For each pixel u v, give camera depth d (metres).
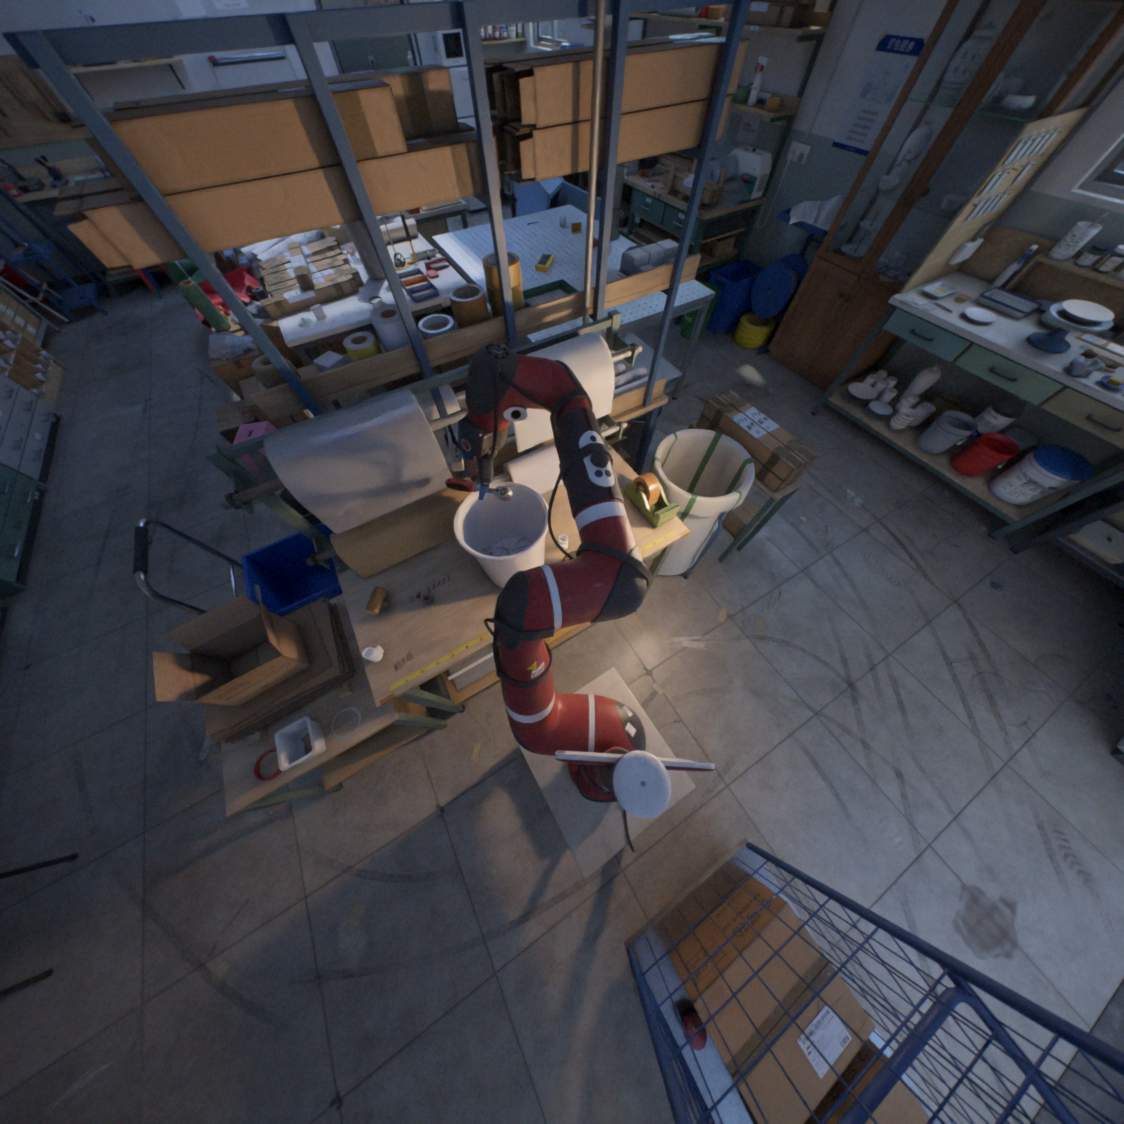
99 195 0.556
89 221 0.534
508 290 0.883
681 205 2.750
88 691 1.757
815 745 1.581
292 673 1.095
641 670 1.759
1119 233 1.660
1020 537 2.104
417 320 3.062
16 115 3.102
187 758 1.601
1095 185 1.682
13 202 3.168
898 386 2.564
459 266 2.394
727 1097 0.991
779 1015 0.901
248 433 2.322
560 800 0.950
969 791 1.486
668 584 1.992
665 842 1.420
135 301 3.778
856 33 2.053
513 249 2.491
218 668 1.072
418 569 1.159
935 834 1.417
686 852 1.403
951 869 1.363
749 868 1.234
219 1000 1.226
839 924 1.293
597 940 1.284
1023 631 1.821
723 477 1.653
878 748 1.571
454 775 1.549
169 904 1.354
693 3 0.677
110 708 1.715
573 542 1.200
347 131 0.592
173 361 3.196
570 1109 1.098
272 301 2.011
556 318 1.033
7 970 1.273
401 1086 1.126
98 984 1.251
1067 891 1.326
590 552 0.512
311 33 0.503
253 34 0.482
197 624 0.987
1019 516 1.975
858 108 2.176
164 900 1.360
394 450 0.840
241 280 2.977
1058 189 1.740
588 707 0.718
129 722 1.682
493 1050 1.159
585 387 0.916
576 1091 1.115
